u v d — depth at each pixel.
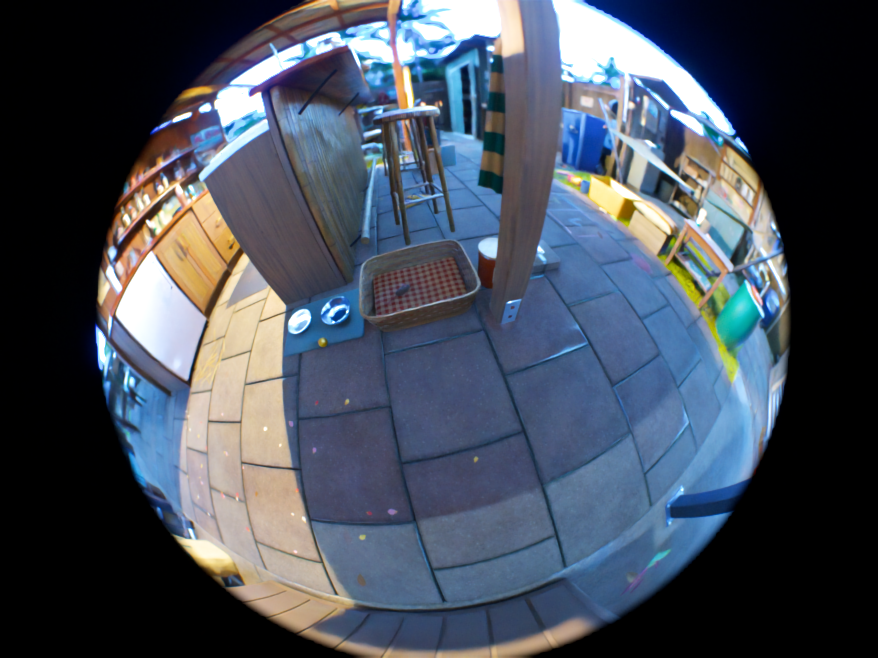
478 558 0.352
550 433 0.570
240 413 0.641
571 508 0.406
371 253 1.173
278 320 0.947
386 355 0.791
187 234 0.720
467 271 0.889
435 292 0.871
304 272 0.890
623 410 0.561
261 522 0.352
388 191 1.770
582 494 0.426
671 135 1.052
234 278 1.325
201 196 0.779
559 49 0.109
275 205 0.591
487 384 0.694
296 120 0.421
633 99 0.808
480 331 0.831
